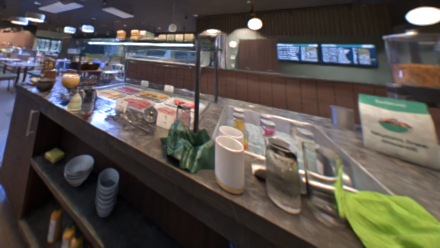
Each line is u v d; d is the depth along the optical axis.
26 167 0.972
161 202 0.637
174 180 0.428
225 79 2.334
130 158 0.544
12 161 1.105
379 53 3.328
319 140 0.772
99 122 0.684
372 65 3.319
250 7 4.262
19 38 10.255
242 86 2.195
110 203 0.660
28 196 0.942
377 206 0.342
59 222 0.836
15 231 0.943
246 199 0.354
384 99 0.633
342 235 0.293
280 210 0.334
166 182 0.458
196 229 0.551
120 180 0.770
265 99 2.025
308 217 0.323
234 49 4.937
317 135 0.792
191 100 1.206
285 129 0.904
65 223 0.904
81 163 0.869
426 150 0.535
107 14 6.272
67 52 10.521
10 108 2.770
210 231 0.527
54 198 1.044
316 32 3.939
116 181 0.702
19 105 1.216
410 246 0.273
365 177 0.483
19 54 6.361
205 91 2.466
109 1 4.664
